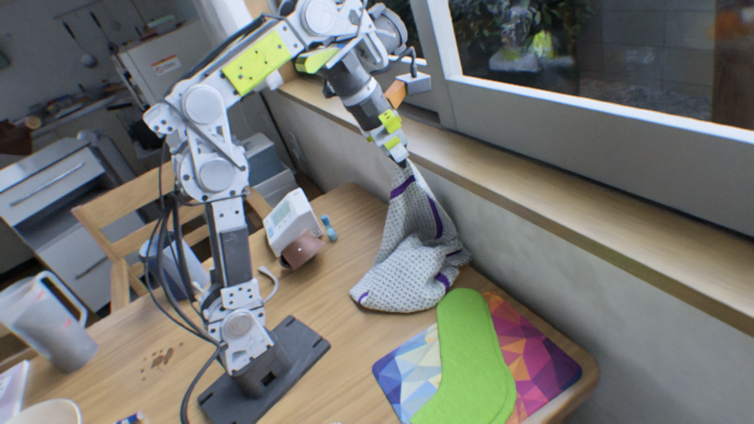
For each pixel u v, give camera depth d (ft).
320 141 4.489
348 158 3.910
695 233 1.428
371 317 2.479
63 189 5.887
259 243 3.511
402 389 2.036
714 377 1.427
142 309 3.260
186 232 9.268
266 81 4.175
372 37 1.959
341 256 3.033
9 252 9.768
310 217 3.207
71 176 5.933
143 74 5.430
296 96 4.250
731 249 1.334
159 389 2.528
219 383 2.379
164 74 5.542
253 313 2.087
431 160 2.382
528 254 2.070
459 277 2.520
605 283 1.679
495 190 1.974
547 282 2.050
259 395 2.207
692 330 1.409
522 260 2.149
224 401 2.267
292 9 1.758
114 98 9.596
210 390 2.358
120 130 9.955
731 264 1.292
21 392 2.872
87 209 4.248
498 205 2.000
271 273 3.125
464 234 2.588
